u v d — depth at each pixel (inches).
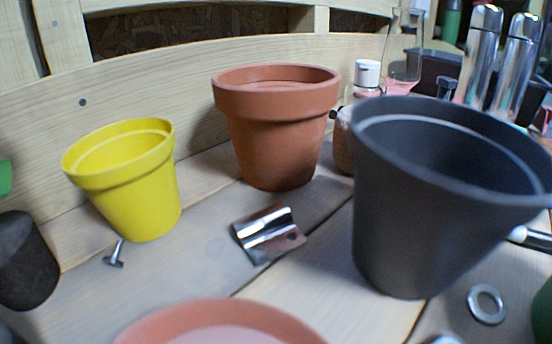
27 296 4.49
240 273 6.78
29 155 6.81
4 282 3.84
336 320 5.47
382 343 4.82
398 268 4.91
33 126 6.63
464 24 52.71
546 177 3.68
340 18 22.45
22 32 5.57
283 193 10.02
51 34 6.40
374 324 5.28
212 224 8.51
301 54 15.58
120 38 10.50
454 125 6.58
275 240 7.70
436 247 3.89
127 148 8.59
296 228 8.13
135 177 5.94
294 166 9.27
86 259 6.80
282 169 9.22
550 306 3.73
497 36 13.04
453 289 5.79
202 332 5.12
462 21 52.74
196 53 10.57
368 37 20.80
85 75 7.50
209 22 13.71
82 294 5.61
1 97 5.42
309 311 5.73
